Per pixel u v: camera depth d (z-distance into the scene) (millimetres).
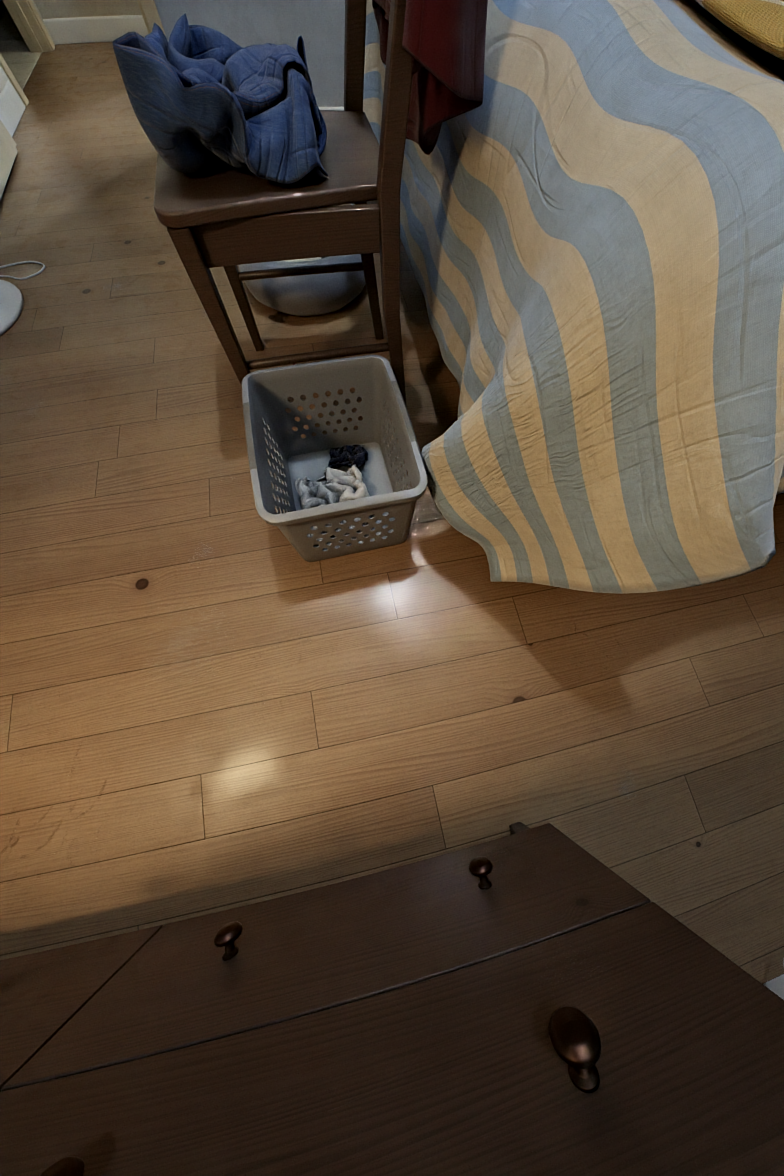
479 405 457
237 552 769
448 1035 233
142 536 768
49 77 1543
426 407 936
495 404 434
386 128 423
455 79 348
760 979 566
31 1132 210
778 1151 138
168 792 612
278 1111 203
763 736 705
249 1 1091
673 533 371
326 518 593
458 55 335
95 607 711
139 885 564
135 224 1151
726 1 272
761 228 225
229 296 1045
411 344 1015
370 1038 242
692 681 735
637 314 286
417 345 1015
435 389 960
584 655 740
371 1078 213
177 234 466
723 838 638
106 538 762
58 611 703
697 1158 143
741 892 610
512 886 393
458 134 500
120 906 552
